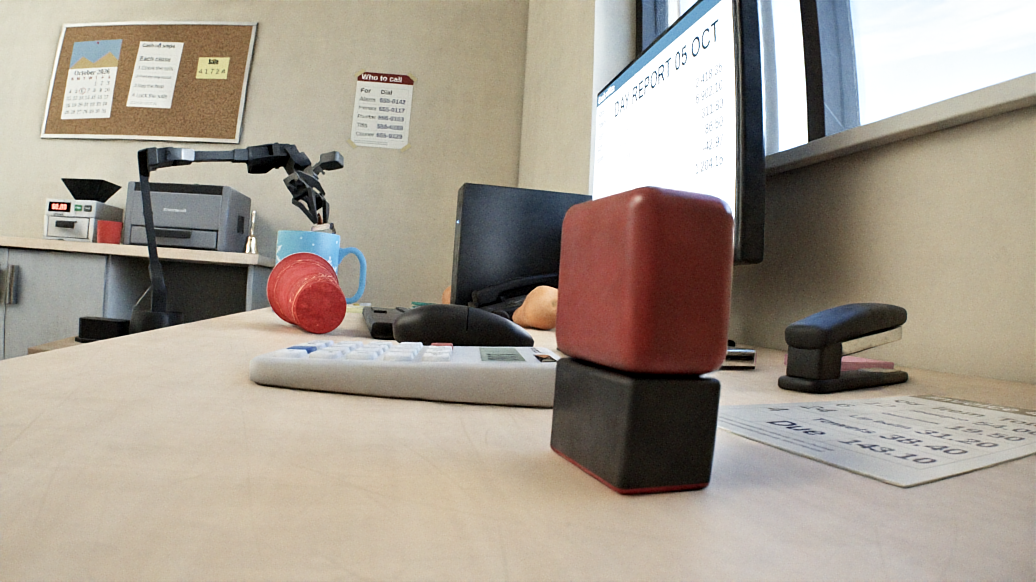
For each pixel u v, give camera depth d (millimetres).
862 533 122
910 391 378
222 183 2397
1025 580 83
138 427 177
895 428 241
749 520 137
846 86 931
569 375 194
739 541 123
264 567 98
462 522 132
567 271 197
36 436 146
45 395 195
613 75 1730
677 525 135
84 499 111
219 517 117
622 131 977
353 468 167
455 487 158
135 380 254
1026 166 434
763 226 612
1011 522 115
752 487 165
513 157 2599
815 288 760
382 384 284
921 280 573
